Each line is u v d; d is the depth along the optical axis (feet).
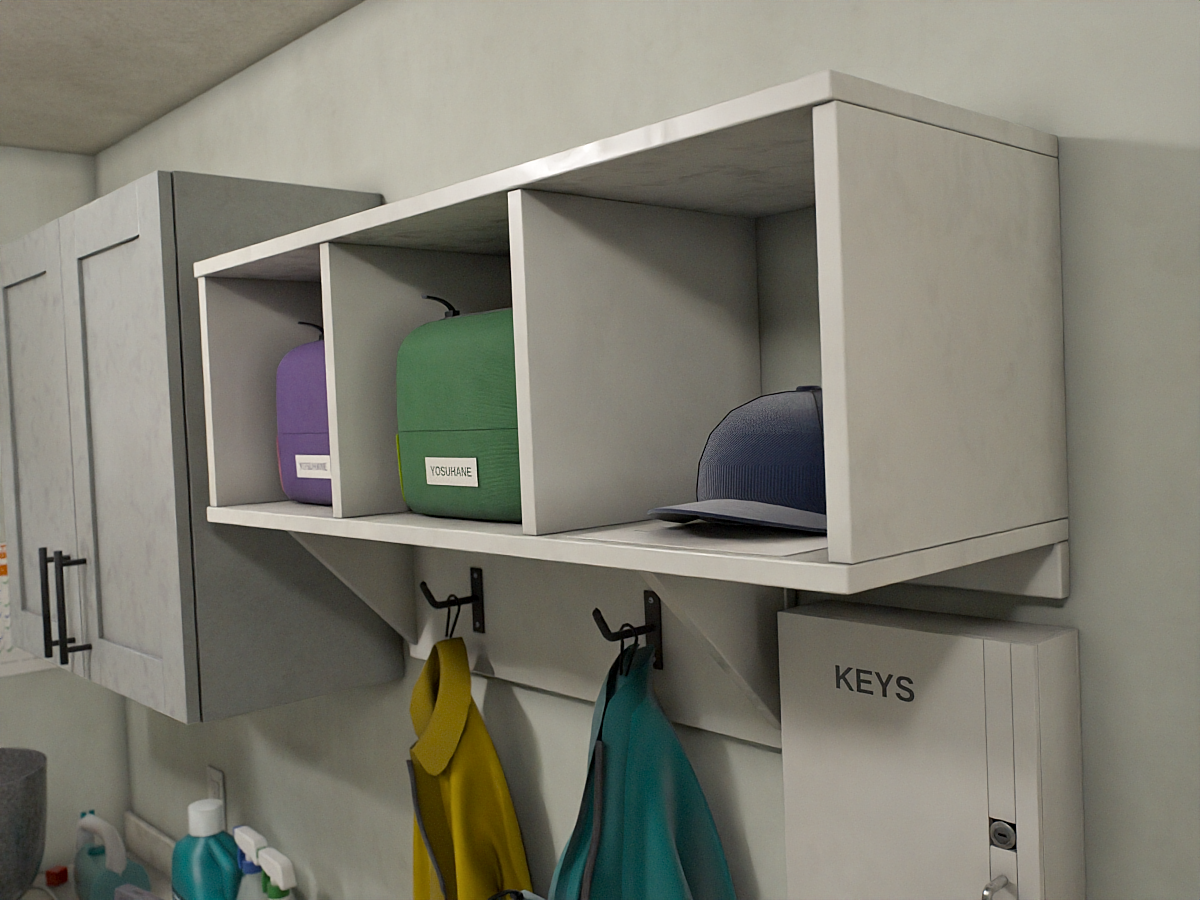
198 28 5.513
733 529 2.888
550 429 2.991
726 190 3.087
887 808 3.033
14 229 7.658
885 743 3.027
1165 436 2.692
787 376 3.525
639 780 3.727
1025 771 2.733
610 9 4.026
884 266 2.301
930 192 2.424
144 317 4.688
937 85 3.088
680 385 3.337
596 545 2.755
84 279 5.289
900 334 2.341
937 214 2.443
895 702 2.997
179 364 4.568
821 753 3.188
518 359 2.971
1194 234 2.620
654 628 3.914
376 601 4.932
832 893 3.186
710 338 3.429
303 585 4.933
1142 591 2.752
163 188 4.527
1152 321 2.700
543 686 4.416
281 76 5.882
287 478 4.404
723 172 2.843
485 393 3.282
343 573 4.821
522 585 4.482
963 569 3.036
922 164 2.402
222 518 4.374
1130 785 2.799
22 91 6.414
